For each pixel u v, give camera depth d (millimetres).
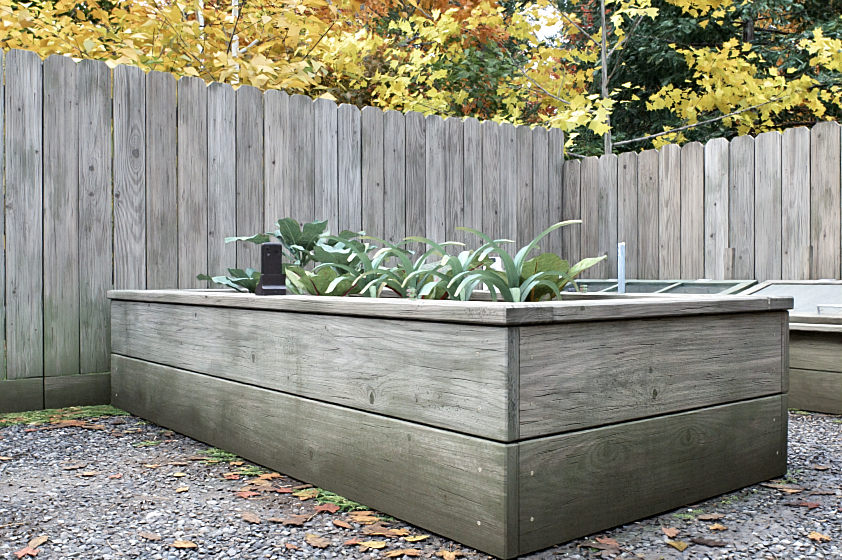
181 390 2840
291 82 5643
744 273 4305
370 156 4371
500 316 1560
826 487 2124
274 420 2303
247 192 3924
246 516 1872
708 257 4473
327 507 1932
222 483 2193
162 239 3666
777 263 4160
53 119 3375
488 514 1607
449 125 4712
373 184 4384
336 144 4236
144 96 3611
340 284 2739
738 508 1934
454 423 1689
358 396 1970
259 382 2378
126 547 1677
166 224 3677
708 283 4257
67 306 3415
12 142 3278
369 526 1790
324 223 3417
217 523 1838
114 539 1725
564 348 1674
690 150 4557
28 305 3320
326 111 4197
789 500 2008
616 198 4966
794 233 4088
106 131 3511
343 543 1704
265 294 2373
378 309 1878
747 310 2092
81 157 3447
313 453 2135
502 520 1576
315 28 7049
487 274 1930
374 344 1915
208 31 6044
